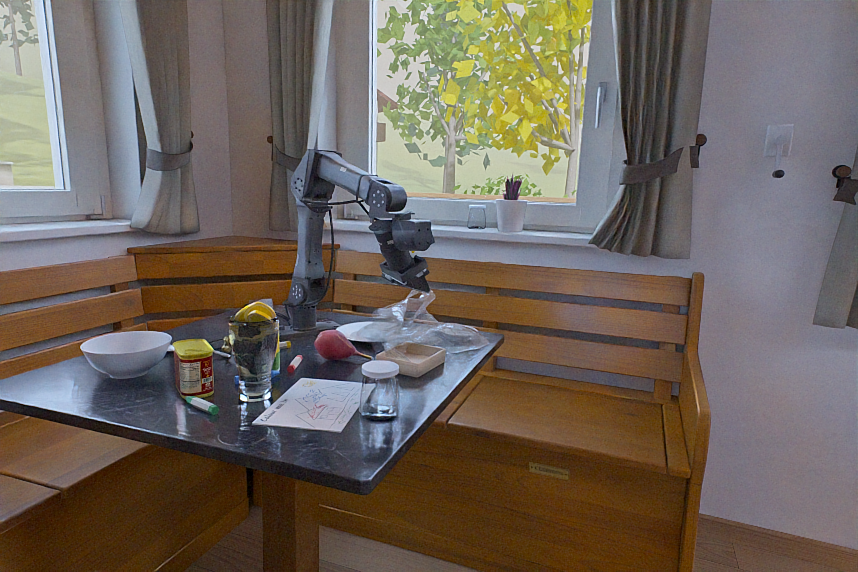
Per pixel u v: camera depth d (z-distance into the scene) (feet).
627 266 6.046
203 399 3.259
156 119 6.087
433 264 6.694
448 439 5.400
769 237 5.536
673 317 5.779
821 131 5.260
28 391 3.331
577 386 6.198
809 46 5.194
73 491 4.046
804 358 5.600
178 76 6.442
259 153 7.502
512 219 6.380
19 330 5.107
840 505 5.704
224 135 7.567
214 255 6.595
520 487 5.208
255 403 3.218
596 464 4.913
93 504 4.417
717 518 6.118
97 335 5.805
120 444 4.624
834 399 5.568
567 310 6.150
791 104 5.307
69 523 4.248
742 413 5.879
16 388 3.373
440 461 5.470
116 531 4.644
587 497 4.991
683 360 5.759
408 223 3.737
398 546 5.779
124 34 6.129
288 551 4.170
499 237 6.367
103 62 6.296
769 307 5.633
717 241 5.701
